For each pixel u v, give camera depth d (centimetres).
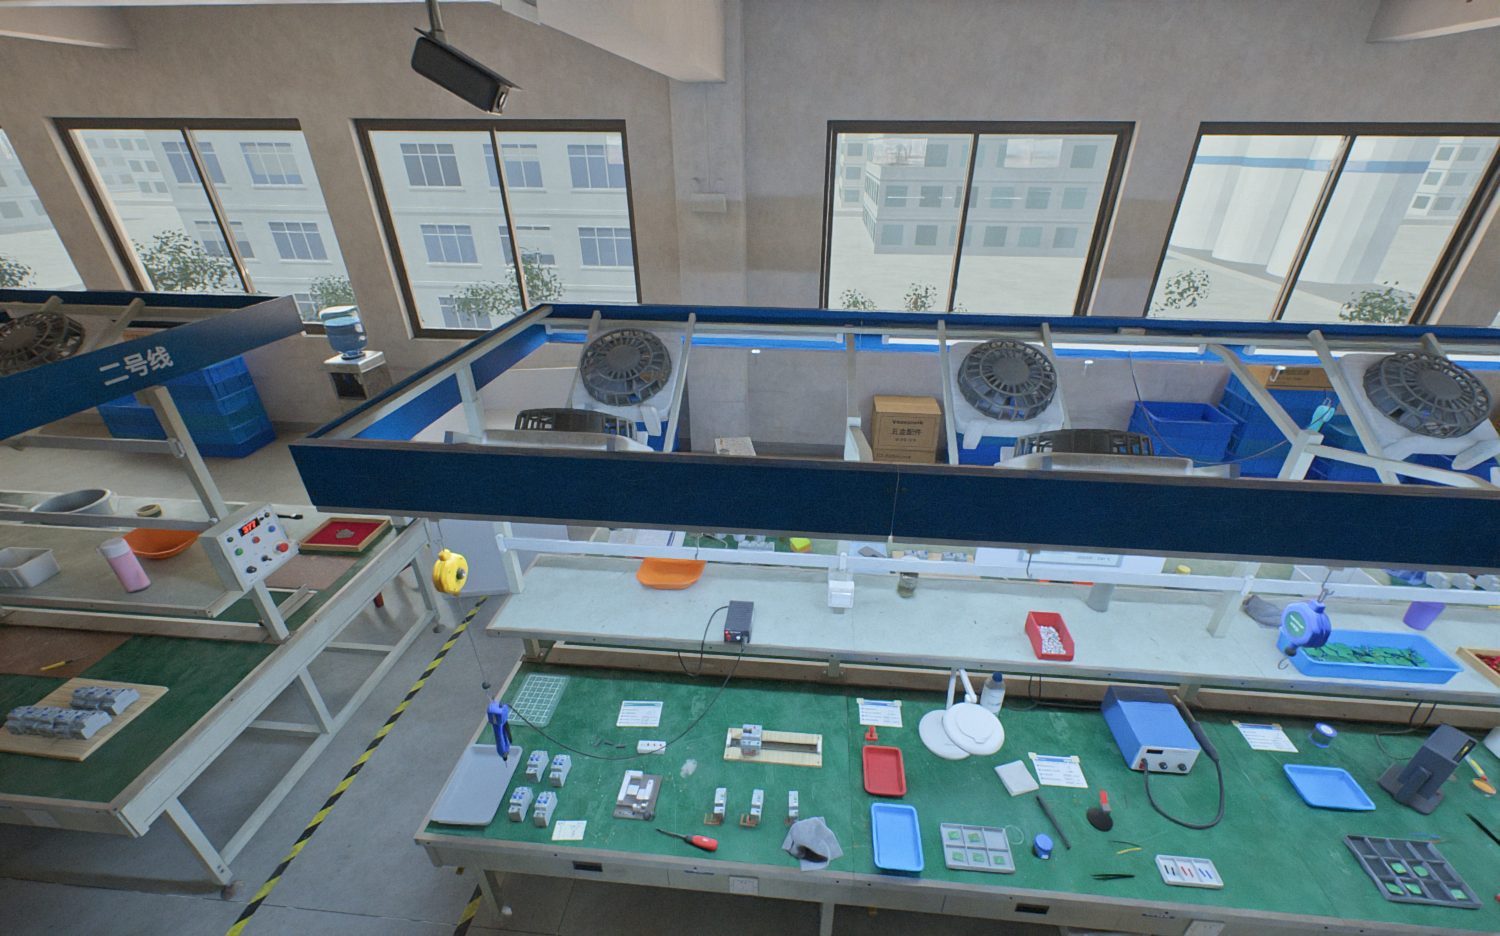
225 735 226.2
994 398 194.2
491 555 376.6
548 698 225.7
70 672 235.6
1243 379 200.4
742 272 469.4
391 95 453.0
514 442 143.5
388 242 513.2
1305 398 448.5
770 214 470.0
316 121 465.9
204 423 538.4
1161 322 227.8
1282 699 226.0
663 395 208.3
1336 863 175.6
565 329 236.6
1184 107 415.0
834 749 207.7
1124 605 223.2
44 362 230.2
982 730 177.8
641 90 437.6
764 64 423.8
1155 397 512.9
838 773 199.8
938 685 230.9
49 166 499.6
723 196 439.5
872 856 176.6
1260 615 214.7
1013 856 176.8
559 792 193.4
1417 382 190.1
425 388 167.2
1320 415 238.0
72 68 462.8
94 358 184.5
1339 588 194.1
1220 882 169.3
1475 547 116.5
